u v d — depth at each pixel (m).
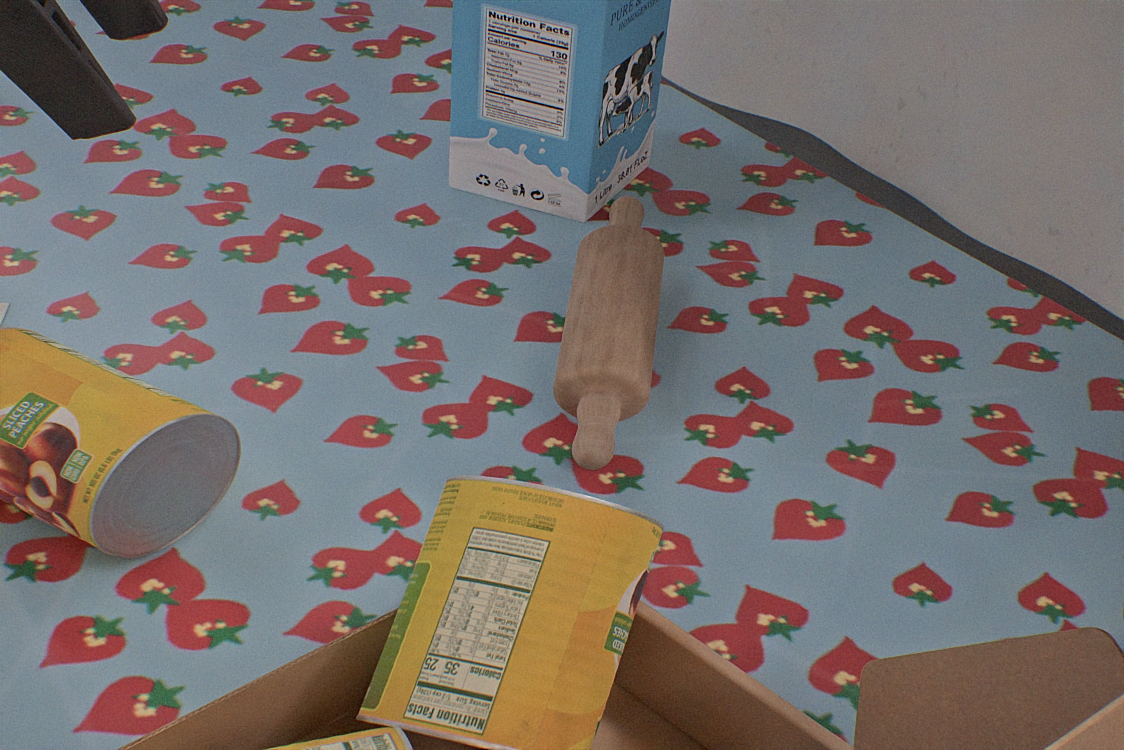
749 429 0.802
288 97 1.044
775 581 0.720
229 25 1.118
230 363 0.825
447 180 0.974
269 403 0.801
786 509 0.757
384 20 1.136
